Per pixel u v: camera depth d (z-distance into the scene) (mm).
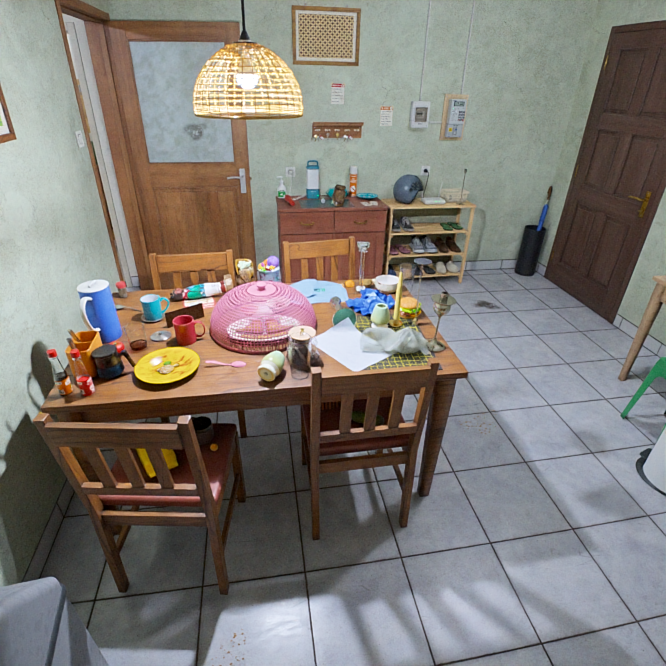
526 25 3387
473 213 3819
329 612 1567
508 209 4190
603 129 3447
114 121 3194
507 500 2009
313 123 3447
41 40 1933
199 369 1594
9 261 1605
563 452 2278
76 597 1584
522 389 2747
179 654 1435
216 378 1549
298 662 1425
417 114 3556
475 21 3318
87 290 1622
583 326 3483
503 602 1605
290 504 1972
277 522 1890
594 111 3520
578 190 3782
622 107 3246
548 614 1566
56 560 1706
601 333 3389
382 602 1602
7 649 756
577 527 1886
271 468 2154
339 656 1443
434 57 3406
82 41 2980
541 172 4049
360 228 3554
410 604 1597
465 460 2223
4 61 1626
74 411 1416
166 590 1621
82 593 1598
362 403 1889
